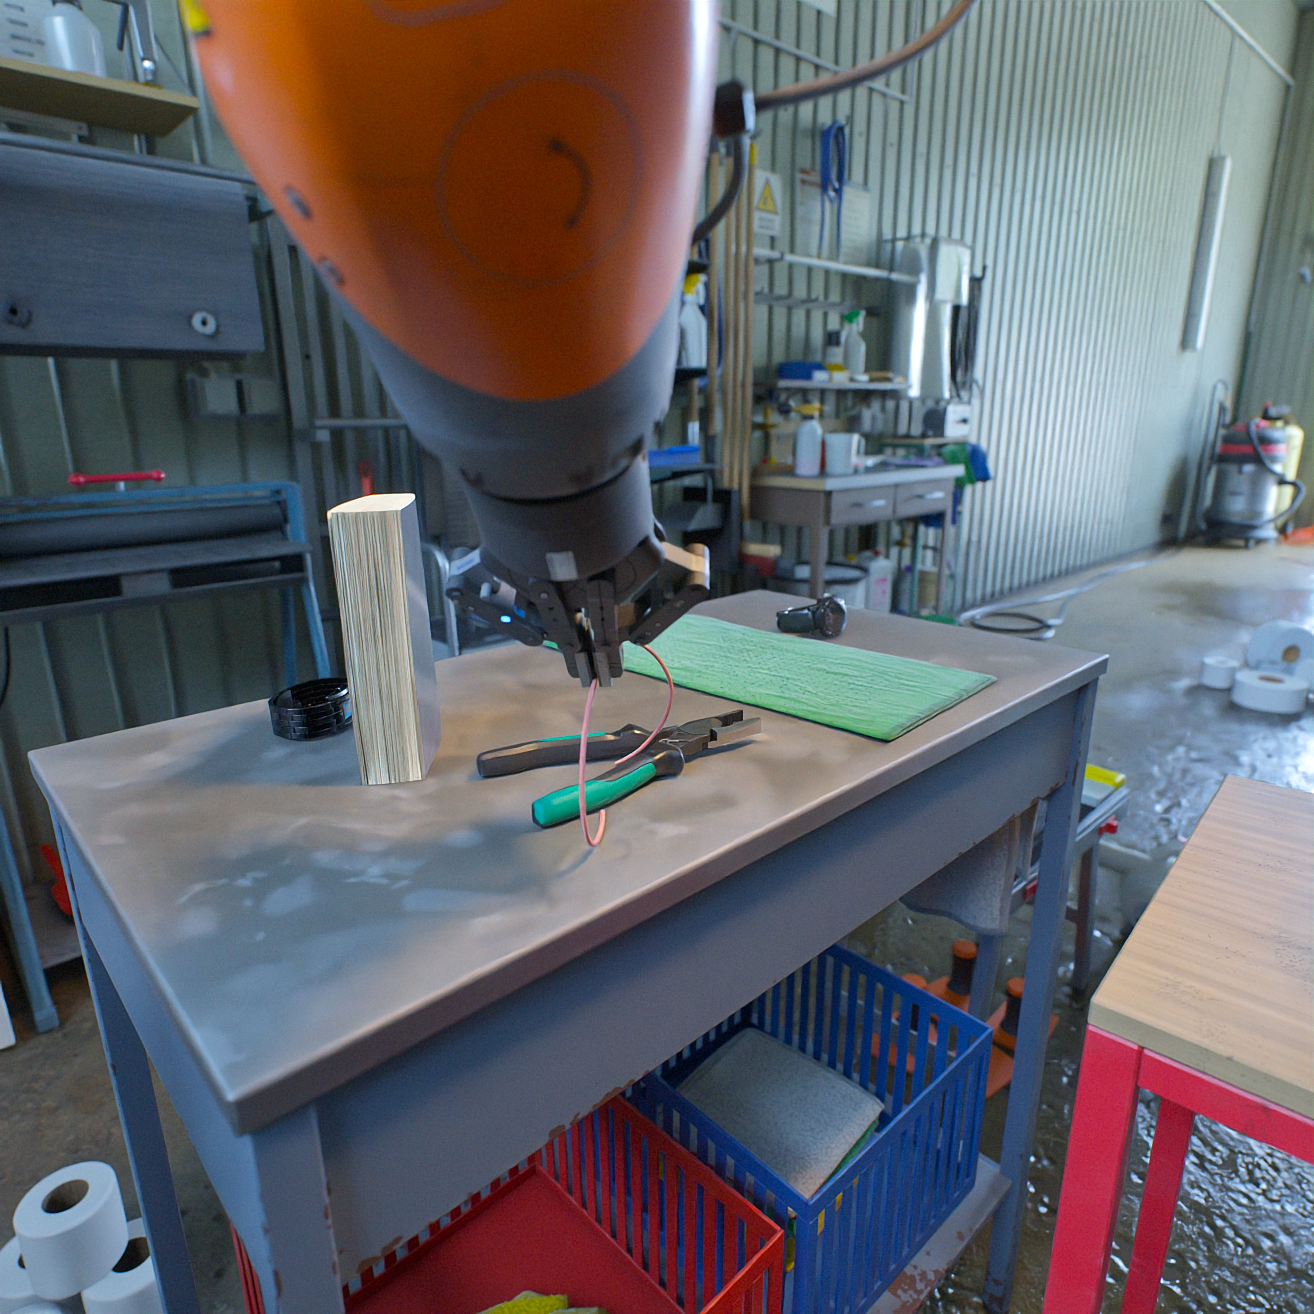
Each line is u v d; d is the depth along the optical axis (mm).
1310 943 472
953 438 3847
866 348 3669
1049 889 891
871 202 3496
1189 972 448
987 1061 935
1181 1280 1096
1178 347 6222
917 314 3700
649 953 463
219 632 2116
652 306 247
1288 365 7119
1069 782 853
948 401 3929
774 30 2970
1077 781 852
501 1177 1007
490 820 503
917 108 3592
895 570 4183
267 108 182
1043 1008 923
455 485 2196
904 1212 864
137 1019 505
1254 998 428
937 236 3520
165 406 1931
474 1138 402
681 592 395
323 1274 349
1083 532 5696
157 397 1917
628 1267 891
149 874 447
